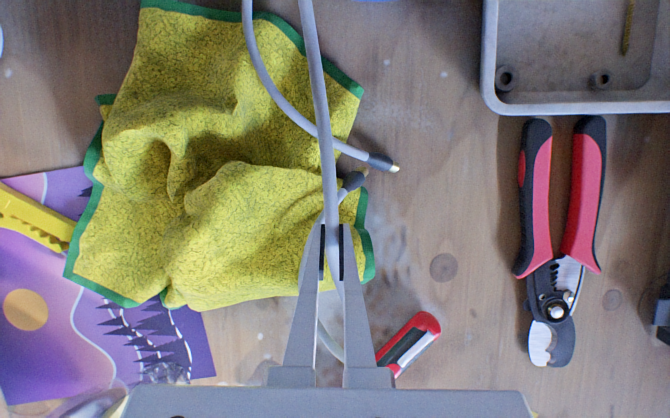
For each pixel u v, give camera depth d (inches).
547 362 12.51
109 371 13.01
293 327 5.40
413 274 12.33
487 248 12.15
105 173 10.62
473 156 11.59
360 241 10.42
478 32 10.90
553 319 12.12
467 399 3.79
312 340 5.22
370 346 5.16
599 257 12.18
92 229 11.55
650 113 11.30
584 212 11.23
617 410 13.25
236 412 3.63
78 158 11.67
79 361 12.94
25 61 11.13
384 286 12.42
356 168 11.24
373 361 4.97
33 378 13.08
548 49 10.87
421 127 11.43
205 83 10.52
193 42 10.65
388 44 10.98
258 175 9.36
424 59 11.06
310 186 10.41
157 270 11.43
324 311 12.55
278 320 12.67
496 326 12.66
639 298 12.44
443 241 12.11
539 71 10.98
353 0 10.76
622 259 12.19
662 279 12.31
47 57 11.10
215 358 12.96
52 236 11.97
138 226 11.75
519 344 12.79
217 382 13.14
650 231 12.00
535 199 11.17
